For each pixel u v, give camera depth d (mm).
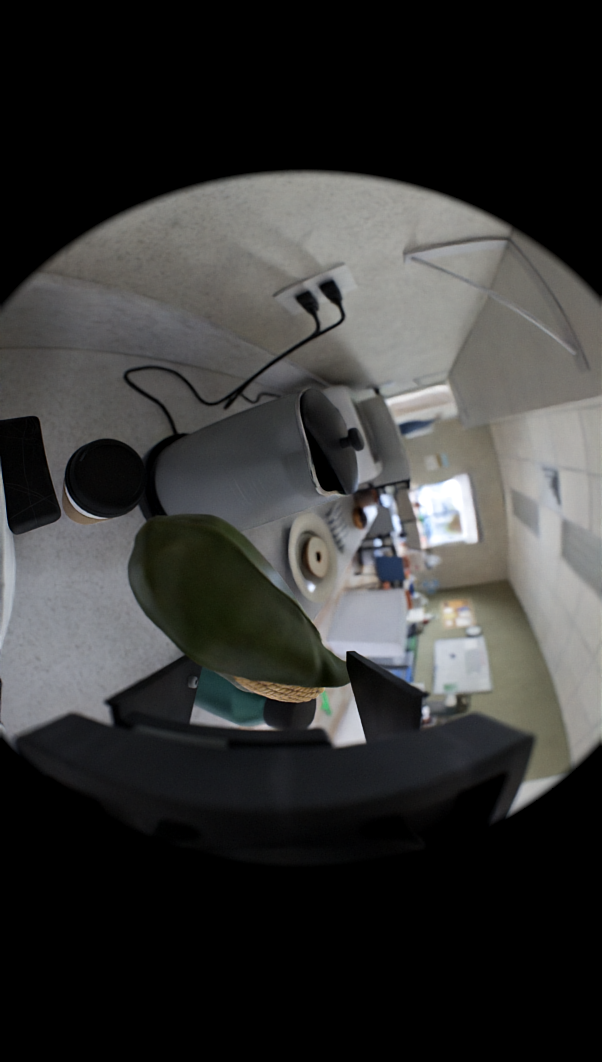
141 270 123
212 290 201
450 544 4681
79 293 100
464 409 837
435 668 2986
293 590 493
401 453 702
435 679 2830
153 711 51
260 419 193
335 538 724
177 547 78
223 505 225
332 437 199
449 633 3659
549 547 2251
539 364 241
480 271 187
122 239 72
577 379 169
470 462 3992
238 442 198
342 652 2446
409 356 598
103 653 173
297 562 515
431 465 4338
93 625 174
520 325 226
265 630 88
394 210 93
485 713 1918
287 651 93
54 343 141
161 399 295
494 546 4267
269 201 80
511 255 118
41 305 82
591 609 1271
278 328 343
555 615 2044
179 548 78
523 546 3224
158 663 221
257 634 85
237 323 295
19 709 75
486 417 627
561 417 1397
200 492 223
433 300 296
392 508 3015
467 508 4263
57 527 166
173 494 235
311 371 592
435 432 4087
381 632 2229
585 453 1210
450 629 3743
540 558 2560
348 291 259
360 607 2653
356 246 161
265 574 95
